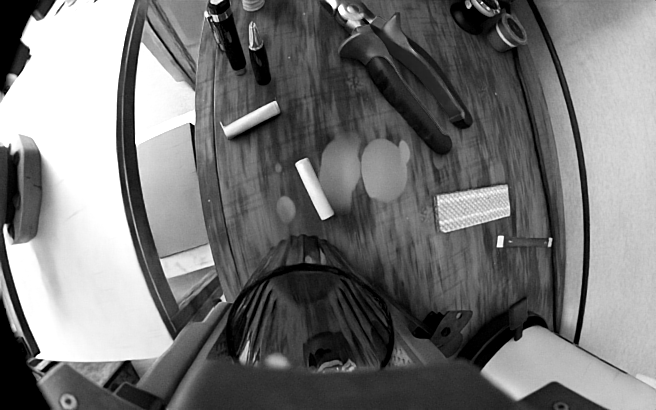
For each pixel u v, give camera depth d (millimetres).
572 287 312
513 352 185
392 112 197
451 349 176
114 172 156
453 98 194
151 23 228
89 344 106
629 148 202
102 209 147
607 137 231
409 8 207
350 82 185
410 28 207
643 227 193
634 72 165
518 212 249
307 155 172
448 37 223
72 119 114
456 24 229
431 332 167
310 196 162
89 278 128
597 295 263
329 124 179
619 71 185
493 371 180
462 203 207
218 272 146
